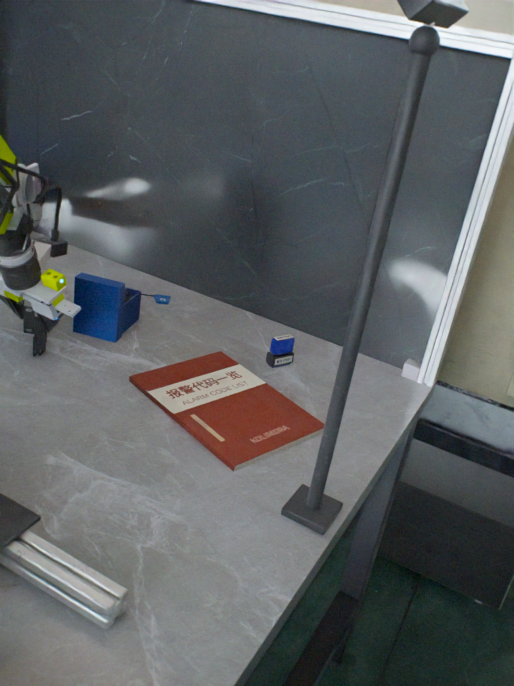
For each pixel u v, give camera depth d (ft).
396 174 2.111
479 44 3.190
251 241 4.250
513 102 3.200
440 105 3.452
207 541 2.510
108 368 3.509
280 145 3.944
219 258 4.407
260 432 3.147
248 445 3.039
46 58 4.545
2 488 2.589
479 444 5.051
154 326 4.026
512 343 4.415
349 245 3.942
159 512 2.608
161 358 3.692
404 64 3.470
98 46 4.318
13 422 2.970
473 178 3.491
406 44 3.434
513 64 3.148
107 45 4.283
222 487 2.801
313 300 4.176
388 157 2.107
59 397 3.200
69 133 4.661
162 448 2.973
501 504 5.321
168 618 2.175
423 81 1.998
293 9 3.574
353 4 4.157
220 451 2.966
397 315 3.942
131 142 4.439
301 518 2.657
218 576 2.367
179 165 4.320
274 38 3.752
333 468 3.041
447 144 3.498
